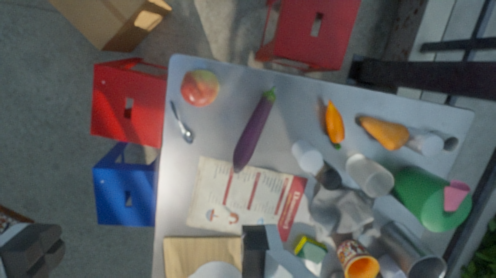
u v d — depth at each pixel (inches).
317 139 24.75
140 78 33.14
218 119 23.48
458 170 61.63
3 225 57.02
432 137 22.12
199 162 24.54
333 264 29.62
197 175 24.94
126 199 47.26
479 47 32.97
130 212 38.93
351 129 24.68
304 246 27.39
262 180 25.62
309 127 24.32
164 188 25.19
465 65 27.56
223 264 27.52
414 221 28.56
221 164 24.77
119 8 35.53
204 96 20.01
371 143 25.28
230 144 24.29
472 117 25.19
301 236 28.09
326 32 33.02
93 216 58.38
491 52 53.43
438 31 42.78
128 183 37.46
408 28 45.09
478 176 62.56
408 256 24.10
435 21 42.26
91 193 56.62
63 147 53.05
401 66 37.99
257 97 23.12
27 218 56.94
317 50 33.63
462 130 25.55
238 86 22.70
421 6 42.67
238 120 23.64
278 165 25.29
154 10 40.79
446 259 33.28
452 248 32.71
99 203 38.12
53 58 47.79
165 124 23.27
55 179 55.05
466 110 24.92
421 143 22.42
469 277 65.24
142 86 33.46
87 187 56.12
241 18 48.00
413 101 24.26
